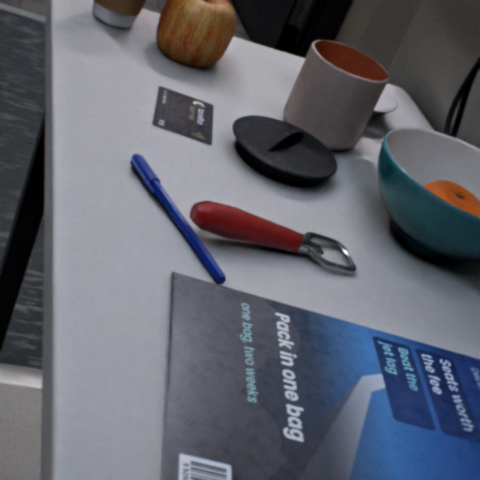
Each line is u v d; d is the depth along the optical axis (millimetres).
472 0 1008
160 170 691
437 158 801
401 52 1140
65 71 771
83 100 739
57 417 445
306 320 589
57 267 543
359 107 818
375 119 965
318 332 583
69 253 559
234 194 704
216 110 825
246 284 605
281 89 932
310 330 581
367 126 938
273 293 609
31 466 1372
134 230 608
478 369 620
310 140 804
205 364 513
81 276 544
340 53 867
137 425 460
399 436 526
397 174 695
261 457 469
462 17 1021
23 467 1365
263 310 580
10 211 1895
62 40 822
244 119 788
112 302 535
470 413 573
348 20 2990
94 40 851
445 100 1018
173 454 447
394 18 1178
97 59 817
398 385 568
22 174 2029
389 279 686
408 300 671
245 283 606
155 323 534
